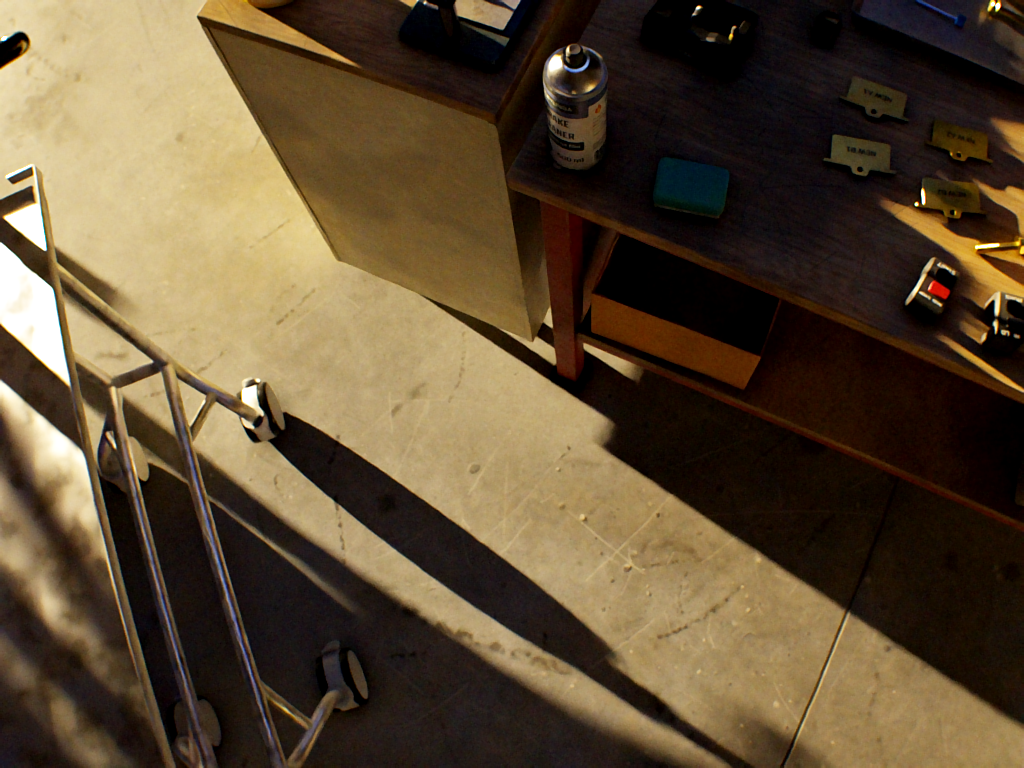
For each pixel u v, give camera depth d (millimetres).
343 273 1967
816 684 1668
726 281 1583
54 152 2117
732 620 1714
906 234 1058
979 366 1007
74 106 2152
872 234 1061
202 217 2031
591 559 1766
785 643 1694
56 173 2098
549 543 1779
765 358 1544
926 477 1468
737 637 1704
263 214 2021
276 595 1783
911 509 1748
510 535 1789
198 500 1564
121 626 880
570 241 1253
